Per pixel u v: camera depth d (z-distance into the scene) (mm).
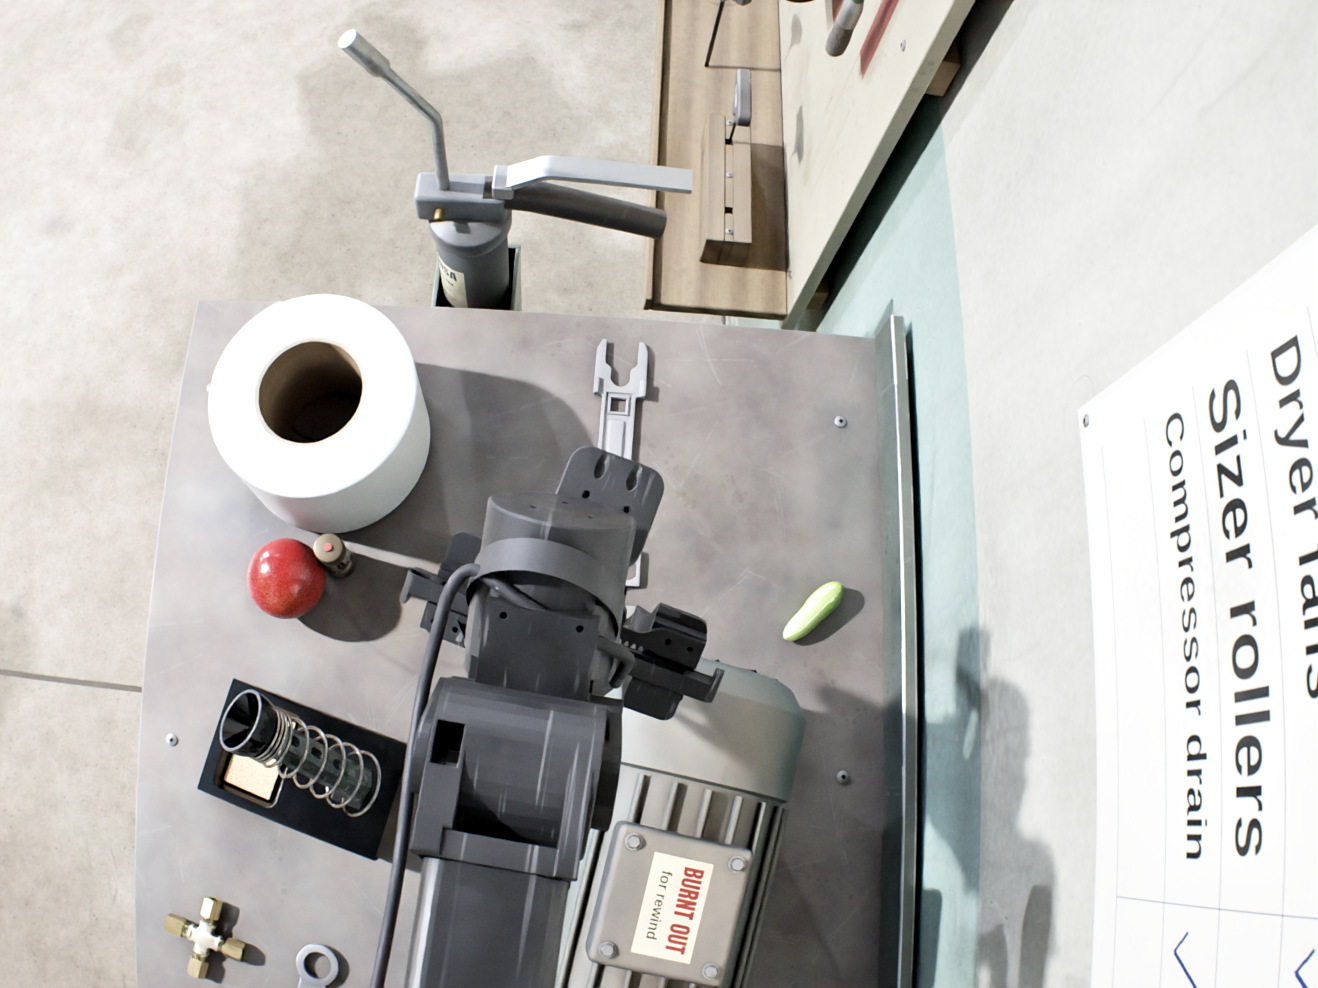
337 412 817
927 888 733
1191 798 407
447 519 808
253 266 1781
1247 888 356
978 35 704
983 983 613
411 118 1898
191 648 754
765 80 1237
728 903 574
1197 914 387
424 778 350
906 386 834
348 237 1819
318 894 722
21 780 1496
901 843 743
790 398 872
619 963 558
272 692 756
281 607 724
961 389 741
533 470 827
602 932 561
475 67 1946
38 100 1811
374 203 1842
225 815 727
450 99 1920
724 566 828
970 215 728
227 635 761
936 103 799
